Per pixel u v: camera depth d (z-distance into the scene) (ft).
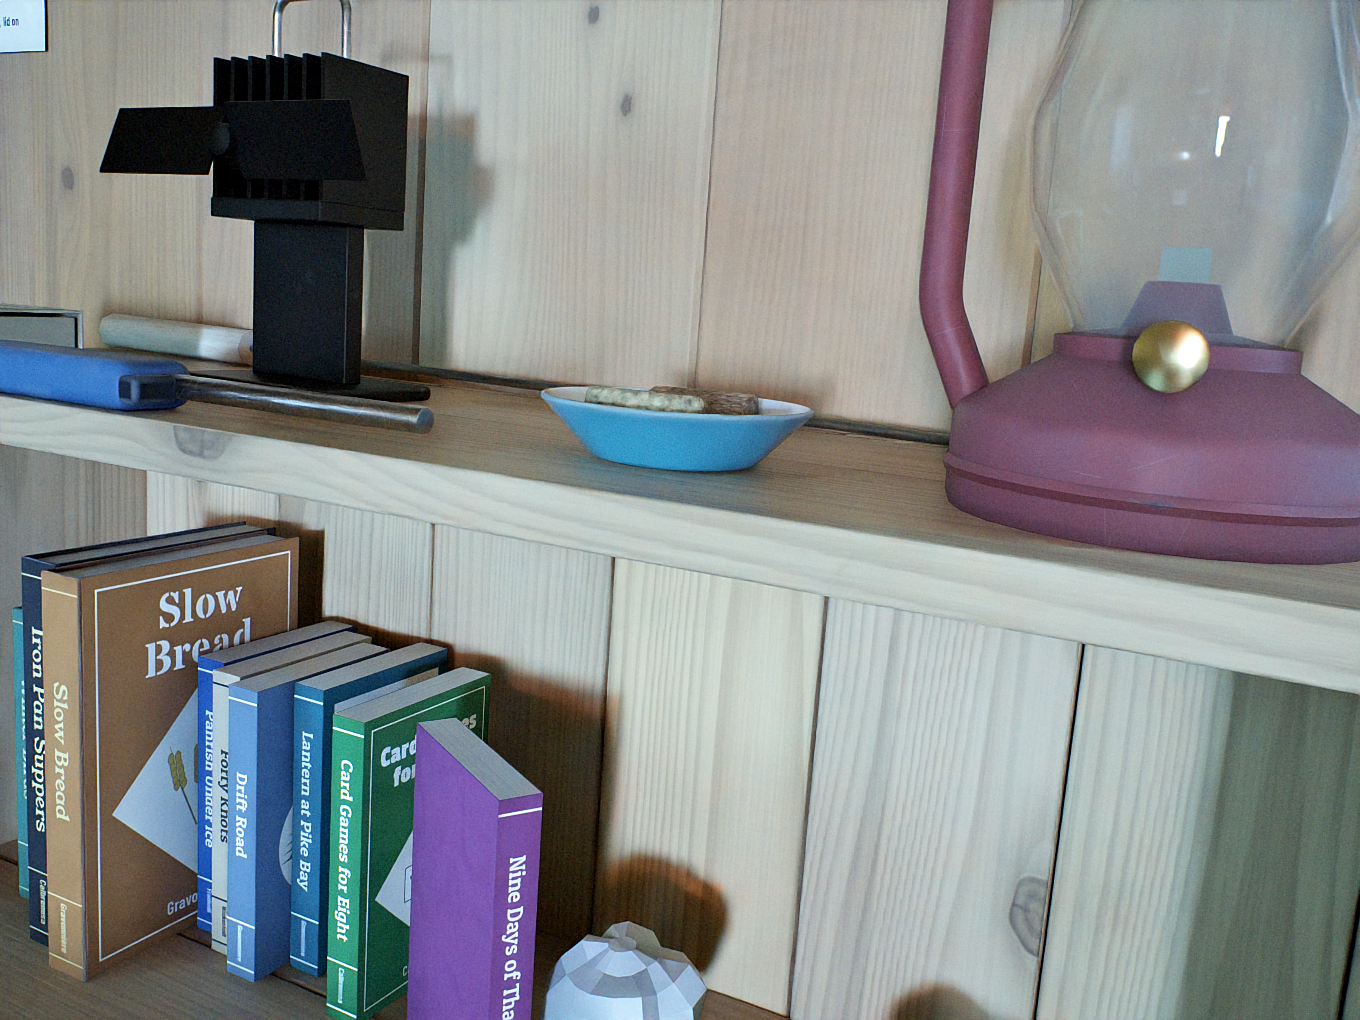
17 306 2.203
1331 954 1.837
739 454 1.482
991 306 2.004
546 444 1.669
